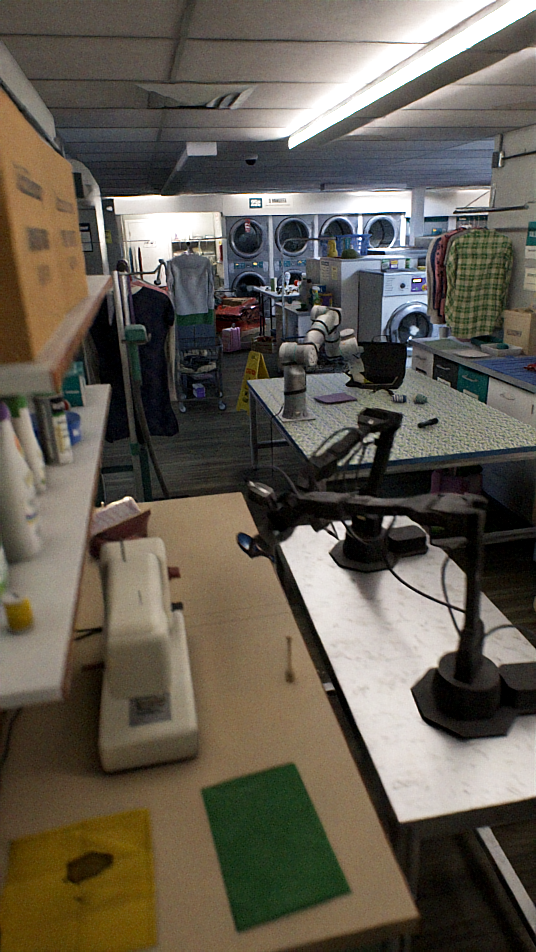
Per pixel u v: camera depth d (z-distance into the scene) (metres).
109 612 1.041
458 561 3.410
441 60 2.148
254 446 4.737
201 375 7.360
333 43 2.163
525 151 4.205
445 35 2.099
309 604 1.631
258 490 1.380
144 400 3.386
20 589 0.737
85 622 1.500
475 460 3.031
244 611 1.523
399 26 2.014
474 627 1.195
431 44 2.198
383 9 1.849
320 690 1.254
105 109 3.166
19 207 0.564
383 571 1.776
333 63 2.429
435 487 3.736
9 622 0.725
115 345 3.243
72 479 1.189
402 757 1.150
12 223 0.519
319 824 0.966
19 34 1.966
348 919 0.836
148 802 1.018
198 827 0.972
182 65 2.392
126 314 2.967
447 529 3.775
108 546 1.290
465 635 1.194
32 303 0.579
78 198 2.226
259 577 1.672
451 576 1.740
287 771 1.064
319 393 4.147
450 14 1.914
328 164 6.143
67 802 1.022
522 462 3.617
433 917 1.656
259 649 1.383
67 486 1.157
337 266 6.705
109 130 3.785
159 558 1.248
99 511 1.826
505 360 4.035
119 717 1.097
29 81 2.560
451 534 3.712
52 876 0.899
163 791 1.037
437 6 1.839
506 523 3.827
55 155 0.924
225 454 5.180
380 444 1.783
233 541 1.871
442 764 1.132
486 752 1.155
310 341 3.459
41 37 1.999
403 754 1.157
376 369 4.466
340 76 2.640
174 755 1.076
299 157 5.485
